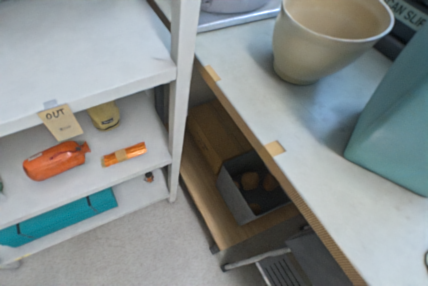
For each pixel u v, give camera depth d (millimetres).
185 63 420
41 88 404
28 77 417
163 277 1047
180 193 1227
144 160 748
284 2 360
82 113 842
